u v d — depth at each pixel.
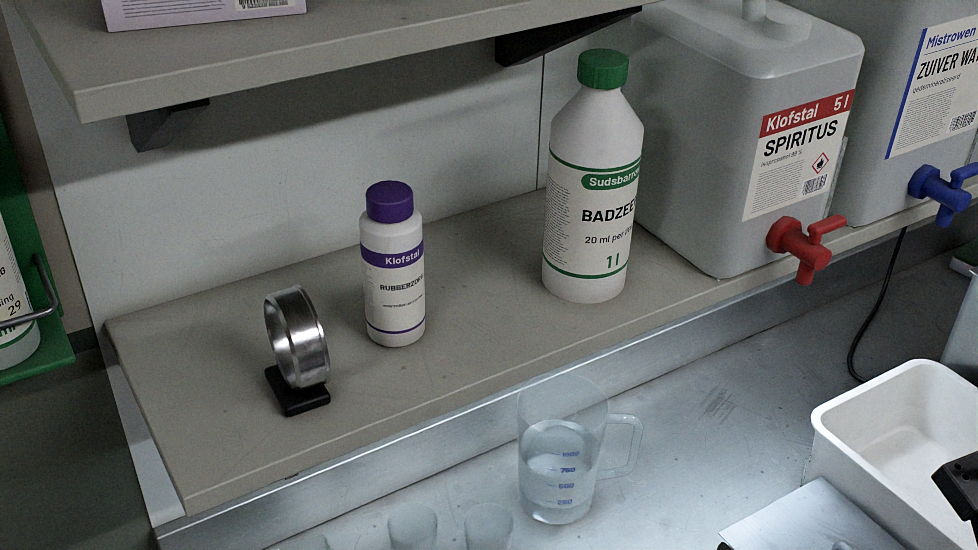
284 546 1.141
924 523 1.046
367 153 0.945
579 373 1.293
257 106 0.855
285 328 0.740
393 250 0.796
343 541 1.149
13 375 0.765
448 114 0.973
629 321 0.898
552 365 0.868
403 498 1.205
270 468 0.744
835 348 1.465
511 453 1.272
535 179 1.086
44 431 0.915
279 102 0.865
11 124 0.753
